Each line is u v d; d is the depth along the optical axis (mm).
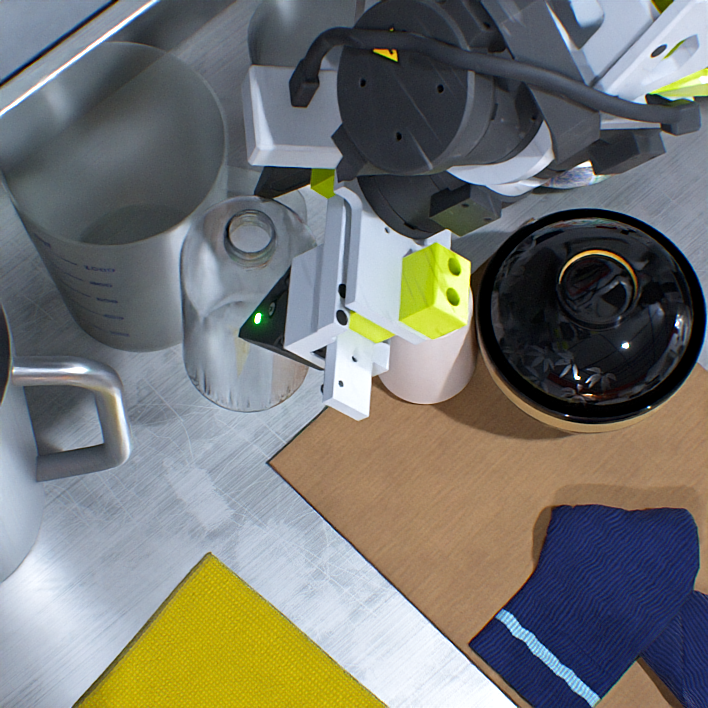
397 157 714
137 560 1103
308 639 1084
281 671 1076
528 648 1075
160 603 1094
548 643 1076
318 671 1077
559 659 1072
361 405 816
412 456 1120
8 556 1070
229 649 1081
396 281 824
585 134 725
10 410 944
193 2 1199
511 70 688
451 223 809
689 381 1136
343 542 1106
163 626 1086
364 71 720
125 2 1167
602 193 1186
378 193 822
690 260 1169
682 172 1191
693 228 1177
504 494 1111
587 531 1085
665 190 1186
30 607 1093
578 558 1080
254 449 1127
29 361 938
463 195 796
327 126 783
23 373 936
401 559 1097
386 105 715
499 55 707
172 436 1130
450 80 695
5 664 1081
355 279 807
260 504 1115
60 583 1098
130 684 1074
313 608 1092
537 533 1103
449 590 1091
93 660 1082
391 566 1096
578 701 1064
